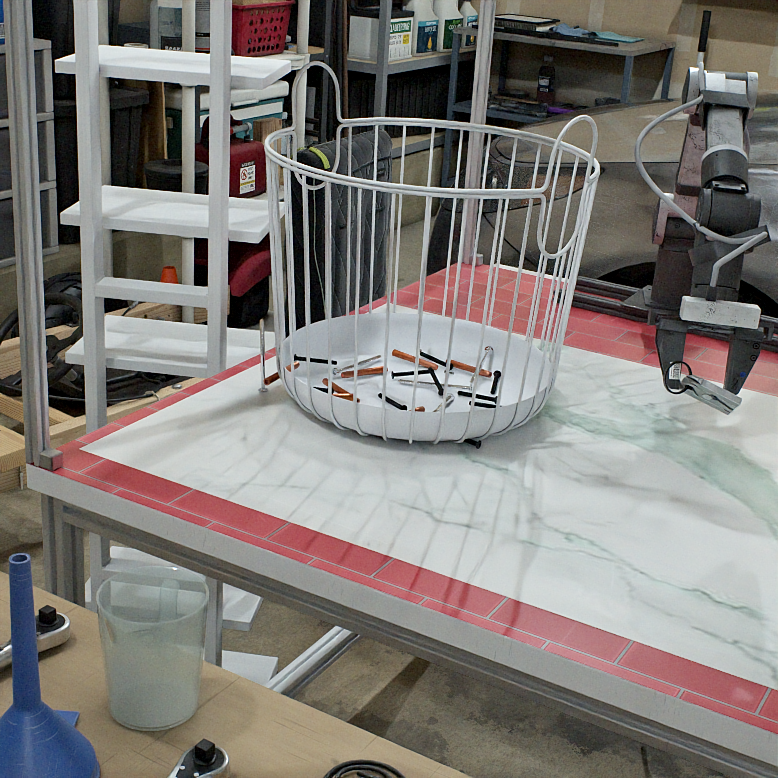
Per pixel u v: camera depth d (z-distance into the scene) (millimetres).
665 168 2755
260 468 1430
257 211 1937
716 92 1671
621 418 1631
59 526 1426
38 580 2637
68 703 886
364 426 1490
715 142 1625
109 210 1888
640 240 2755
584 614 1186
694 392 1578
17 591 750
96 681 911
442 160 5634
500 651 1153
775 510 1413
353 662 2434
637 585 1241
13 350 3080
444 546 1290
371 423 1481
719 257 1546
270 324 3889
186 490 1370
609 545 1313
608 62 5572
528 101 5584
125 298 1850
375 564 1249
